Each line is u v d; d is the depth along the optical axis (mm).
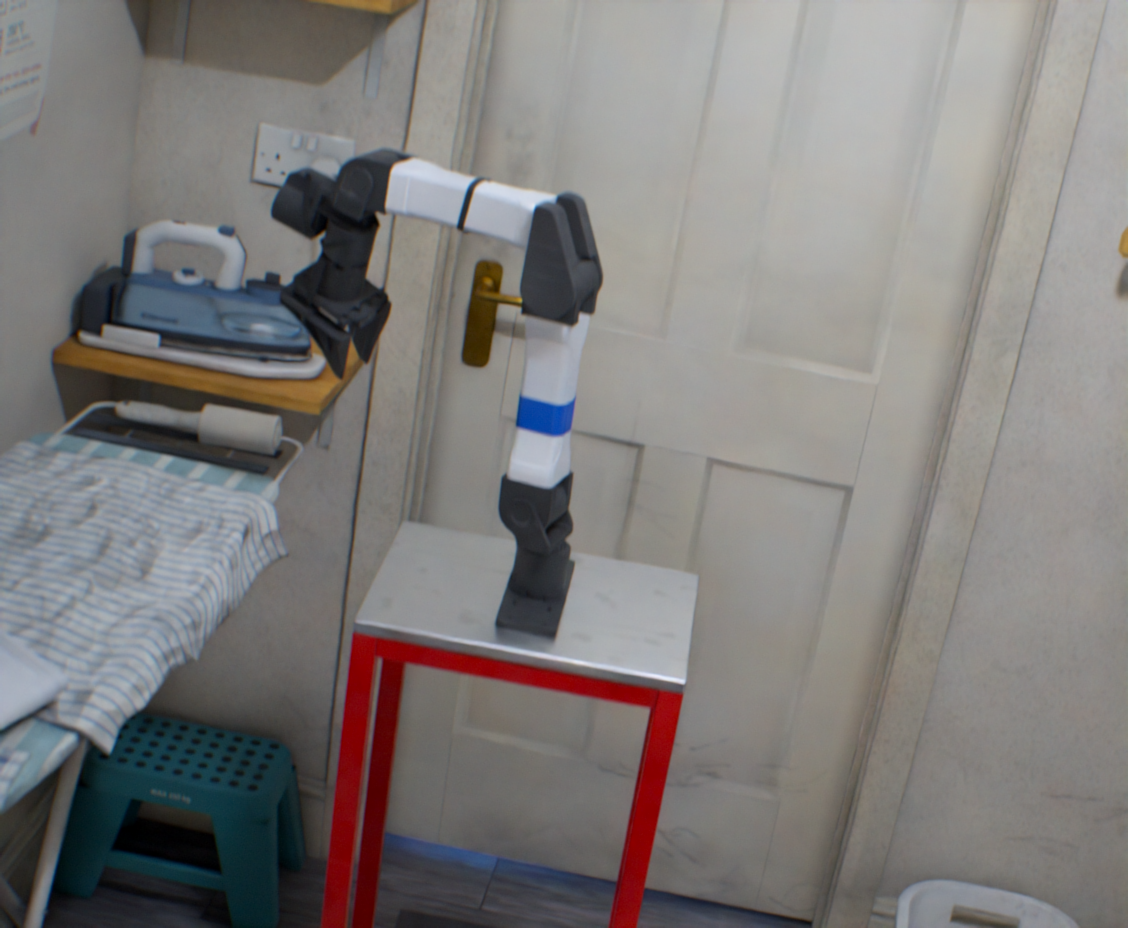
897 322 2887
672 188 2831
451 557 2341
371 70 2687
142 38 2669
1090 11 2588
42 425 2636
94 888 2975
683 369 2936
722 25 2727
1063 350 2804
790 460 2986
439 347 2908
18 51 2231
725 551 3056
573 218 2132
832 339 2907
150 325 2638
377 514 2955
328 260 2191
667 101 2774
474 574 2312
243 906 2972
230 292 2647
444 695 3187
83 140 2540
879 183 2806
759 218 2839
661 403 2960
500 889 3248
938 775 3099
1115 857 3143
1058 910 3098
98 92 2551
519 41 2746
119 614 2048
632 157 2811
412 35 2669
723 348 2920
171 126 2739
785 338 2913
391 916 3113
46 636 1975
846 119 2770
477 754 3228
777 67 2742
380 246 2799
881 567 3049
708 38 2740
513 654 2161
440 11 2638
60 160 2474
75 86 2461
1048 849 3144
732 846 3271
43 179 2431
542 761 3226
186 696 3125
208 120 2733
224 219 2793
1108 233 2730
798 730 3174
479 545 2388
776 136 2788
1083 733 3054
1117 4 2597
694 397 2953
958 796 3113
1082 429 2851
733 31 2725
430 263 2793
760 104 2766
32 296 2490
